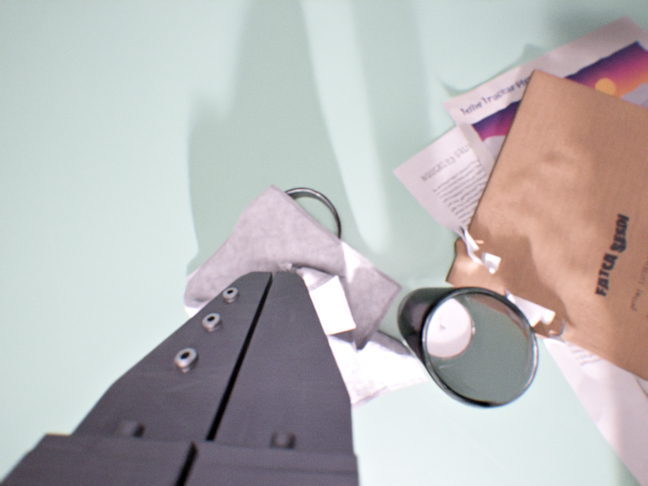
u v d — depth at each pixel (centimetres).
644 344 15.5
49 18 26.6
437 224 18.7
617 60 20.2
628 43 20.5
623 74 19.8
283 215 17.3
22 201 22.0
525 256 17.3
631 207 17.3
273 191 17.9
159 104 22.9
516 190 18.1
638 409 15.2
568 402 15.7
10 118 24.1
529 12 22.0
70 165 22.3
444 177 19.3
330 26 23.3
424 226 18.7
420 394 16.4
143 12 25.6
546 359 16.3
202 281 17.7
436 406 16.2
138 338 18.6
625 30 20.8
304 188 18.2
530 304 15.8
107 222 20.8
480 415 15.9
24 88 24.8
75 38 25.6
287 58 22.9
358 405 16.4
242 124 21.8
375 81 21.7
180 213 20.5
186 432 5.6
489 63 21.2
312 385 6.7
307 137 21.0
